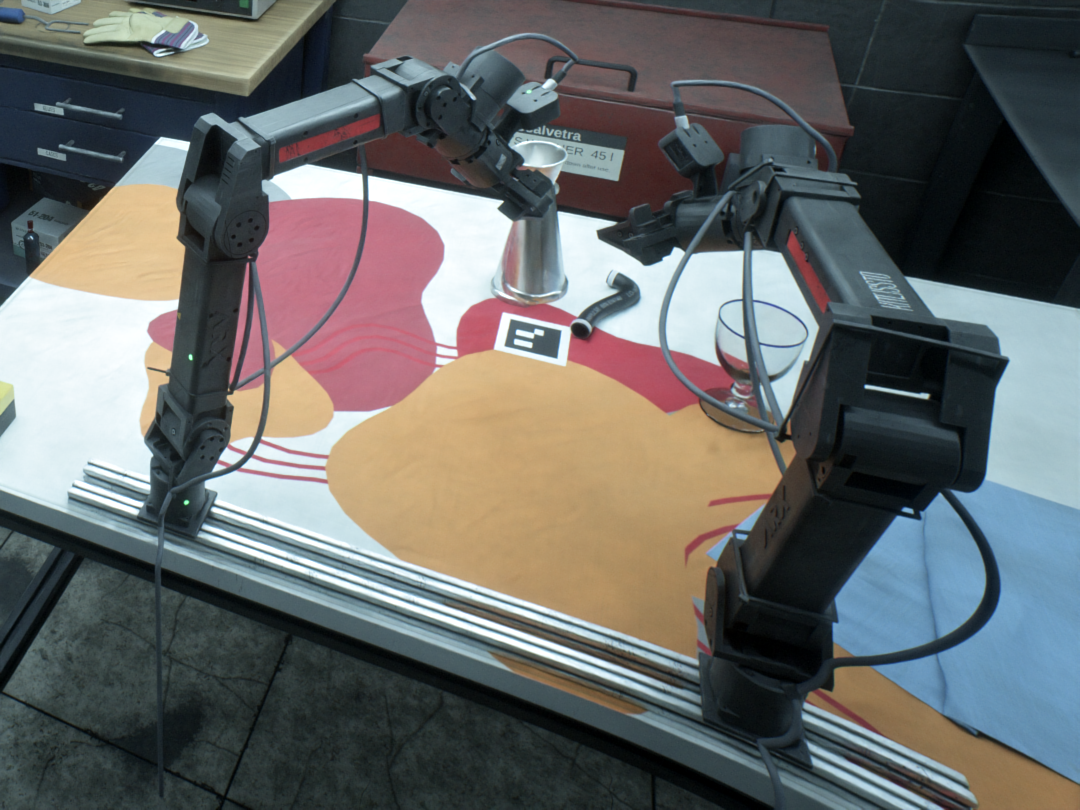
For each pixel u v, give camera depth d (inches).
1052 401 53.35
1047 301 88.70
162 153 78.39
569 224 68.15
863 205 91.00
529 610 41.74
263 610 45.65
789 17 87.47
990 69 78.23
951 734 38.97
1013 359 55.90
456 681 42.43
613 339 57.65
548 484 48.47
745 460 49.48
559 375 55.14
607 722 39.18
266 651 76.44
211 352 42.36
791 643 36.13
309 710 72.30
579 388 54.21
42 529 49.95
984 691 40.02
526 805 66.57
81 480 49.44
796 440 30.92
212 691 73.76
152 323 59.93
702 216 41.51
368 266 64.47
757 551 35.03
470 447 50.69
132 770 68.95
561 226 67.96
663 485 48.23
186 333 42.72
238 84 81.27
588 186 76.91
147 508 46.21
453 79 42.32
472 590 42.57
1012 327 58.17
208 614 79.35
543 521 46.56
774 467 49.07
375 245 66.53
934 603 42.75
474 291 61.92
